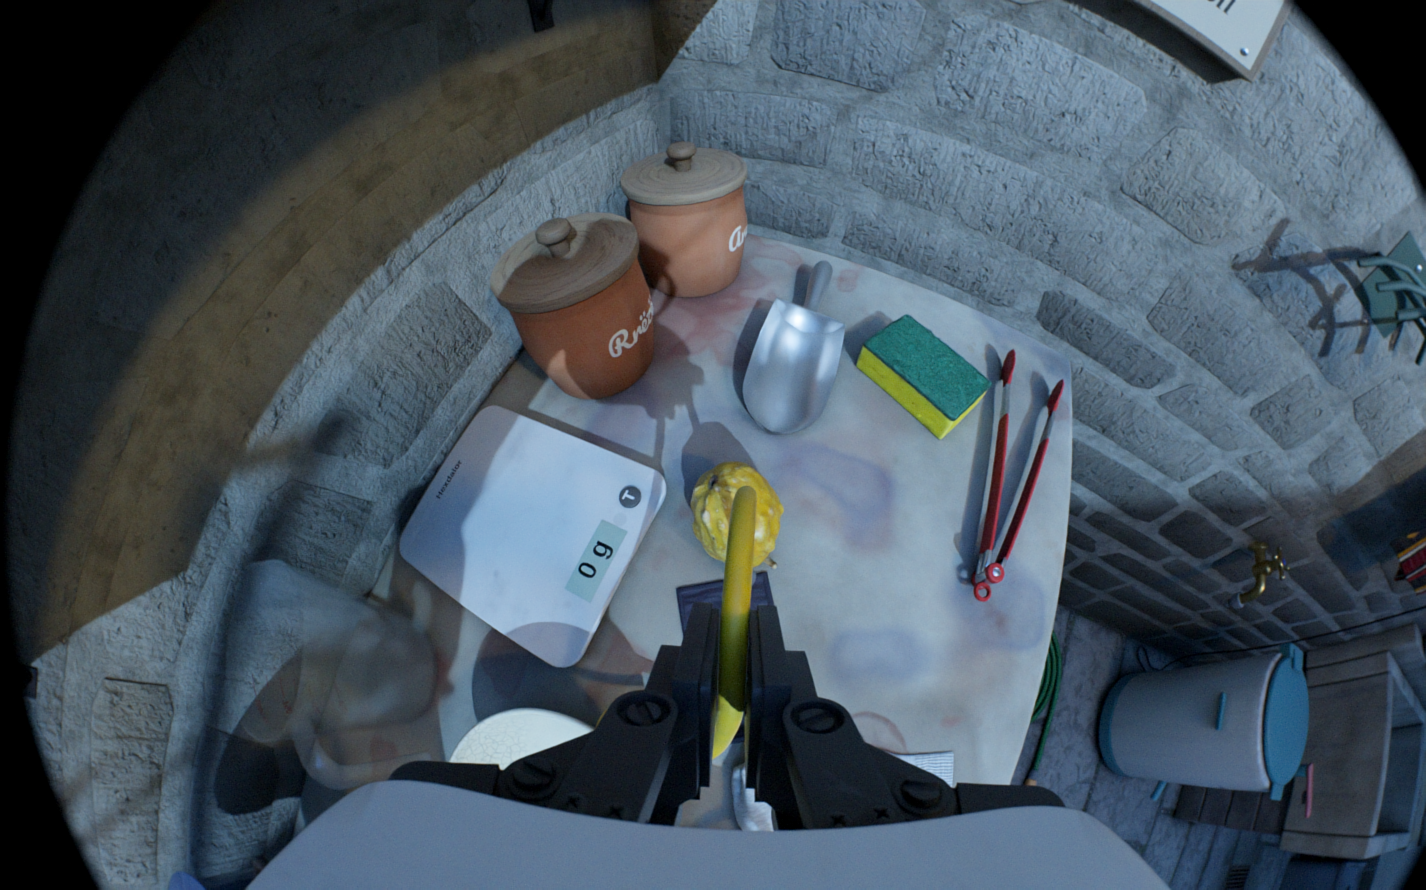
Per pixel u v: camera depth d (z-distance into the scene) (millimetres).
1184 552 620
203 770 114
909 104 286
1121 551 745
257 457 165
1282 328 211
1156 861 742
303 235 136
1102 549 778
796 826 65
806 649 297
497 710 275
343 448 239
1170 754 637
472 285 300
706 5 235
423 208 211
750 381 354
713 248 360
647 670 291
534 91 226
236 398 136
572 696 282
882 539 328
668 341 399
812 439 359
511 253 272
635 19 244
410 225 209
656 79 334
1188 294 281
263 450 169
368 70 99
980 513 336
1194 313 292
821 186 421
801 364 384
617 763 53
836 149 368
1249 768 398
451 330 302
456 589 290
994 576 286
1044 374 398
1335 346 158
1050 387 392
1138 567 752
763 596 310
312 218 135
